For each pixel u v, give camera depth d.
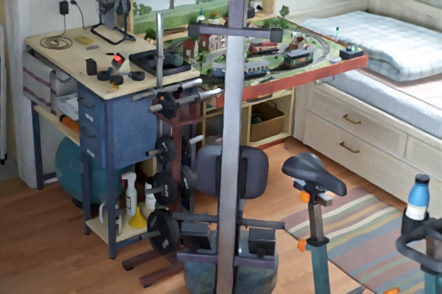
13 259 4.136
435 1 5.381
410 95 4.590
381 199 4.783
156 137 3.965
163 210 4.017
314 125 5.195
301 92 5.223
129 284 3.992
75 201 4.575
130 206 4.323
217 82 4.215
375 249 4.325
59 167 4.424
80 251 4.218
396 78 4.678
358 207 4.684
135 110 3.893
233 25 2.909
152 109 3.598
